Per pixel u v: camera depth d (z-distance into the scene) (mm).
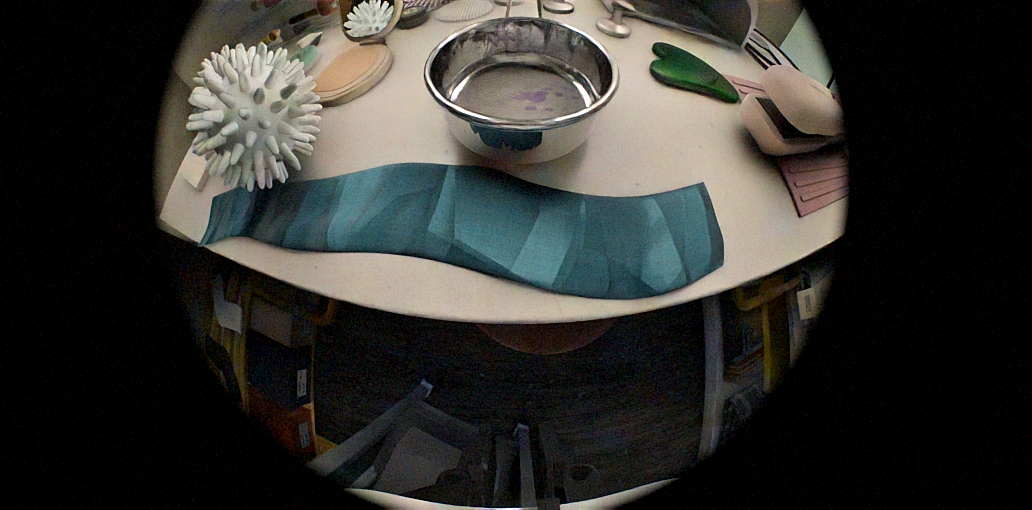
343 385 552
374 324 685
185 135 361
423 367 614
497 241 83
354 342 645
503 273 79
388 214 92
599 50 99
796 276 115
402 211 93
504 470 299
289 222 90
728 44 171
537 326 303
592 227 86
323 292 77
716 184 92
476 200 92
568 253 82
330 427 445
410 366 614
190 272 343
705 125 112
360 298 77
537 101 122
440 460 273
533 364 613
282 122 78
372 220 90
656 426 429
